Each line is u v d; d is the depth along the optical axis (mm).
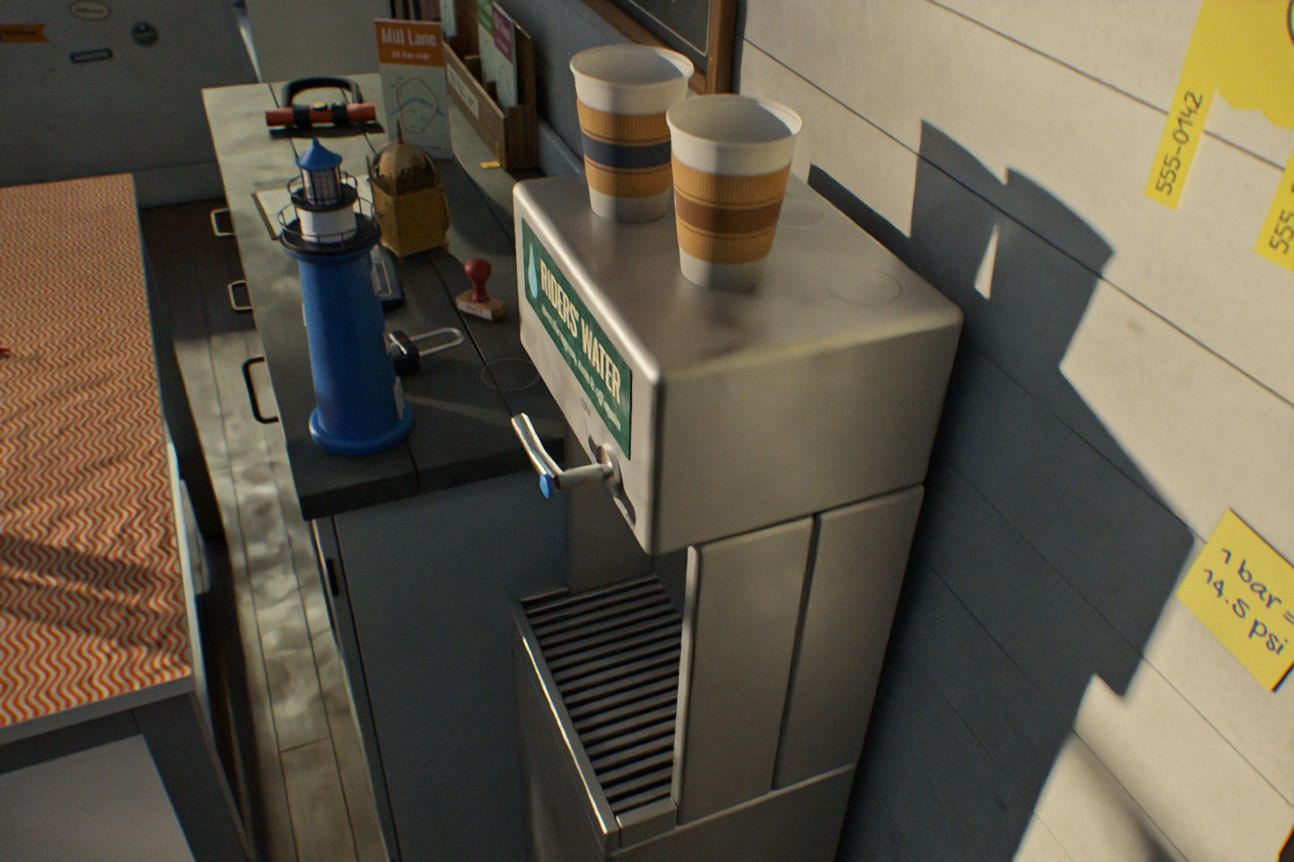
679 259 780
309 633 2076
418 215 1391
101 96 3274
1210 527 625
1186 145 581
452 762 1389
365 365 1048
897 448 792
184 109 3389
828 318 722
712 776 952
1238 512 604
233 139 1721
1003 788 883
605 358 736
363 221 1018
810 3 901
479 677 1315
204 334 2908
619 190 804
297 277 1375
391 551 1143
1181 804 695
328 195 960
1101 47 625
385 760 1334
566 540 1139
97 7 3135
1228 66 548
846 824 1186
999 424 786
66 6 3104
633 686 1079
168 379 2018
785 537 799
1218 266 582
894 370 741
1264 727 619
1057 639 777
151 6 3190
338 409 1069
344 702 1948
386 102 1641
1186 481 634
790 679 917
